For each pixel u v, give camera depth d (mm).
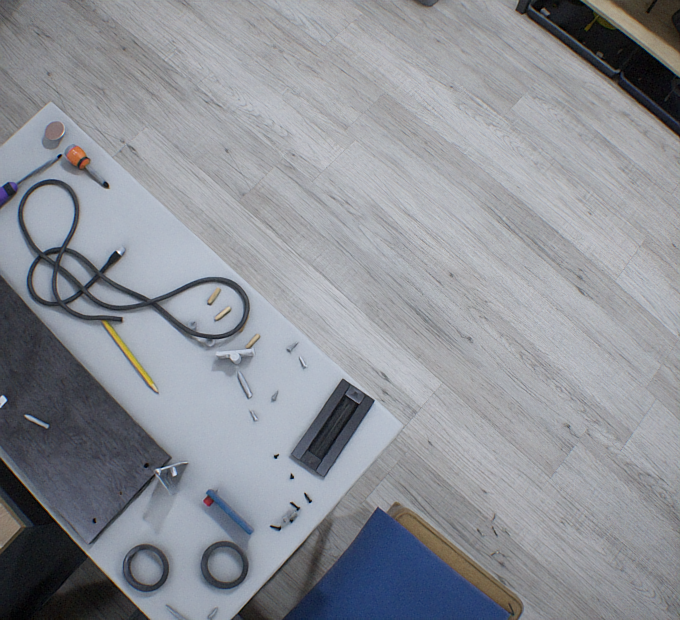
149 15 2065
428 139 1957
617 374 1771
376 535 1391
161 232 1064
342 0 2098
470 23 2088
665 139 1991
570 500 1672
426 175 1922
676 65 1794
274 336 1022
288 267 1831
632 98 2030
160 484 954
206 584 915
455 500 1668
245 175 1906
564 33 2033
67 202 1075
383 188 1907
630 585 1609
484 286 1832
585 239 1882
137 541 929
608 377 1768
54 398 968
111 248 1054
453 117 1981
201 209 1873
